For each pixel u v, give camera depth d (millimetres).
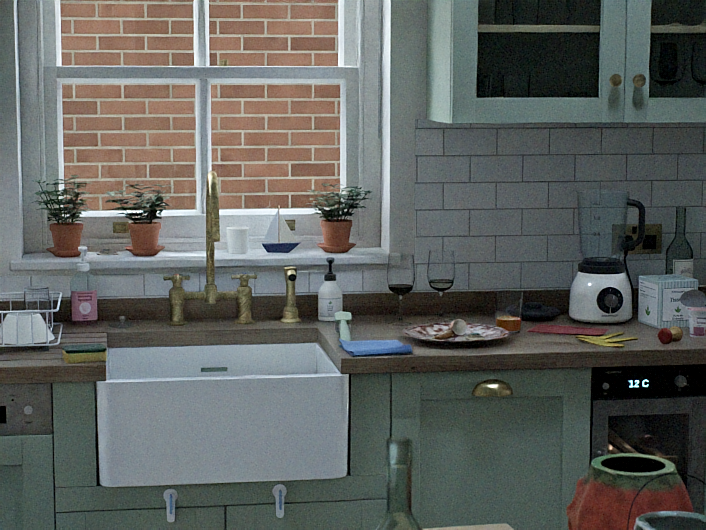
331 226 4276
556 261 4362
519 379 3771
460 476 3788
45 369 3571
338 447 3699
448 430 3768
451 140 4271
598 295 4117
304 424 3677
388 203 4291
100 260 4154
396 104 4243
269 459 3676
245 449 3664
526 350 3773
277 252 4297
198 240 4346
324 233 4301
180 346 4039
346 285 4280
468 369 3725
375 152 4393
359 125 4374
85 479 3641
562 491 3825
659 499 2018
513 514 3822
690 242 4415
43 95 4233
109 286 4181
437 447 3770
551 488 3828
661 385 3828
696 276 4431
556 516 3839
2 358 3657
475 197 4303
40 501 3631
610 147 4343
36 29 4210
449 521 3799
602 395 3808
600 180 4351
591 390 3817
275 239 4303
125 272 4191
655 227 4386
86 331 4023
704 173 4394
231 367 4063
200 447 3646
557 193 4337
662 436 4098
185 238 4340
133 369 4024
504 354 3734
